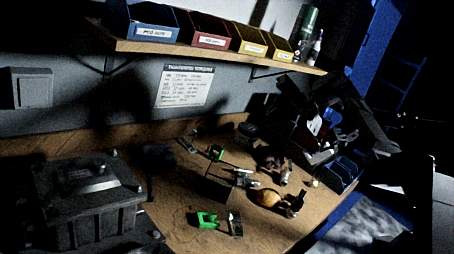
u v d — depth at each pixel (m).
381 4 2.283
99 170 0.426
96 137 0.674
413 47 3.622
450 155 3.629
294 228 0.673
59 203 0.353
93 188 0.406
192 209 0.627
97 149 0.697
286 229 0.661
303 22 0.766
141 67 0.694
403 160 0.251
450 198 0.229
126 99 0.716
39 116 0.545
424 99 3.718
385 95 3.694
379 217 0.797
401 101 2.357
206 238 0.558
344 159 1.084
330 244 0.614
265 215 0.690
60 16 0.465
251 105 1.168
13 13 0.414
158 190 0.646
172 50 0.435
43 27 0.454
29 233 0.380
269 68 1.108
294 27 0.792
